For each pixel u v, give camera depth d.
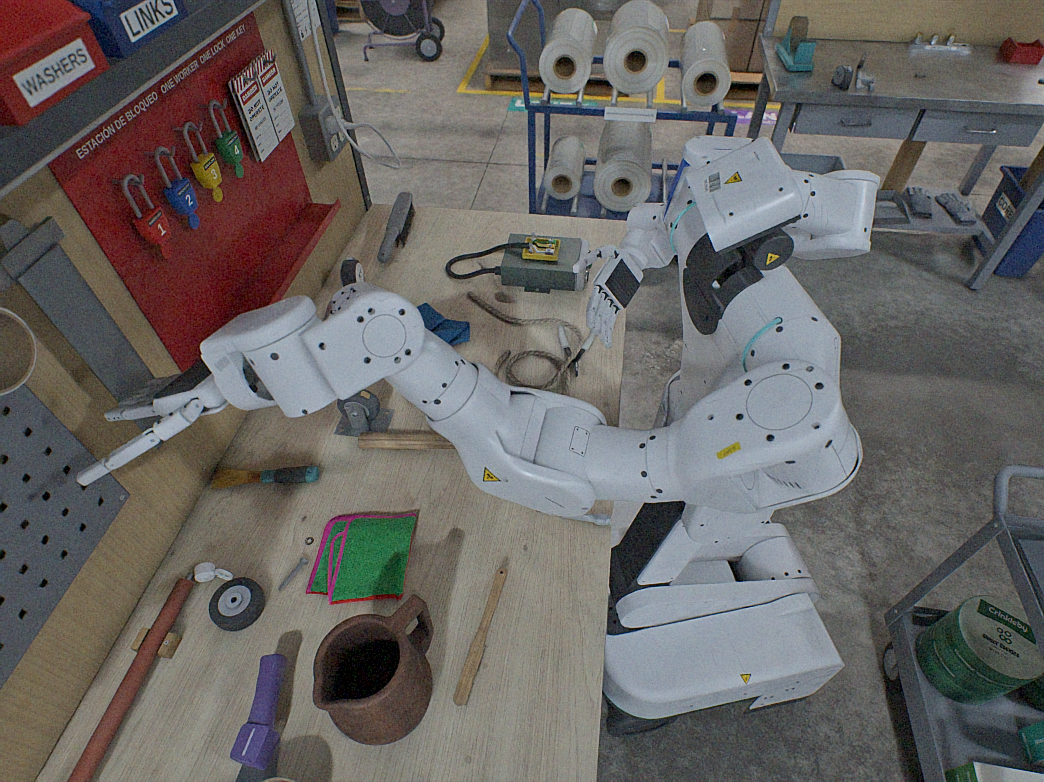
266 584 0.928
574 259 1.371
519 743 0.781
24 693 0.730
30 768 0.749
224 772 0.763
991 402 2.311
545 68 2.390
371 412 1.089
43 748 0.765
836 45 2.485
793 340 0.632
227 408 1.085
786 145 3.672
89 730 0.797
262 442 1.109
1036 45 2.354
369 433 1.088
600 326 1.052
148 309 0.865
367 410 1.089
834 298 2.726
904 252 2.946
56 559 0.739
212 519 1.004
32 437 0.690
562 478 0.674
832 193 0.921
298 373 0.561
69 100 0.454
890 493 2.052
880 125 2.266
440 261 1.464
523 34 4.001
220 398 0.610
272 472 1.044
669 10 5.326
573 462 0.690
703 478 0.611
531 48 4.059
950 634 1.382
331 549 0.949
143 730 0.796
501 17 3.944
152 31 0.527
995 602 1.392
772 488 0.675
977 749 1.374
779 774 1.518
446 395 0.639
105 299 0.792
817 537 1.948
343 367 0.561
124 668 0.848
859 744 1.559
